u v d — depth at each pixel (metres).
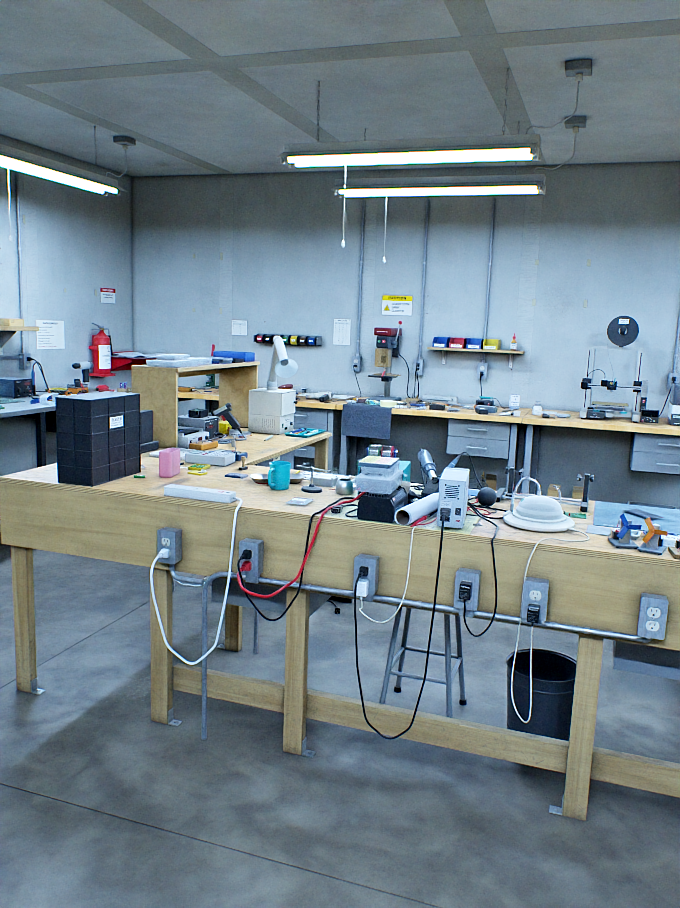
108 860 2.087
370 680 3.195
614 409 5.125
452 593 2.339
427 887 2.031
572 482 5.618
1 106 4.350
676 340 5.234
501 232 5.519
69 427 2.740
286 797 2.391
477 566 2.300
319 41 3.153
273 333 6.214
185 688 2.787
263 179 6.046
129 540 2.699
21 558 2.897
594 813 2.369
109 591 4.105
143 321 6.591
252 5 2.816
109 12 2.932
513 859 2.150
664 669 2.333
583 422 4.888
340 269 5.951
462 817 2.326
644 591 2.153
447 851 2.173
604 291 5.353
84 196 5.883
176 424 3.554
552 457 5.638
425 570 2.356
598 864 2.143
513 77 3.511
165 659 2.749
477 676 3.269
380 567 2.403
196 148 5.247
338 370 6.080
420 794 2.432
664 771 2.268
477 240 5.582
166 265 6.439
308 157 3.685
